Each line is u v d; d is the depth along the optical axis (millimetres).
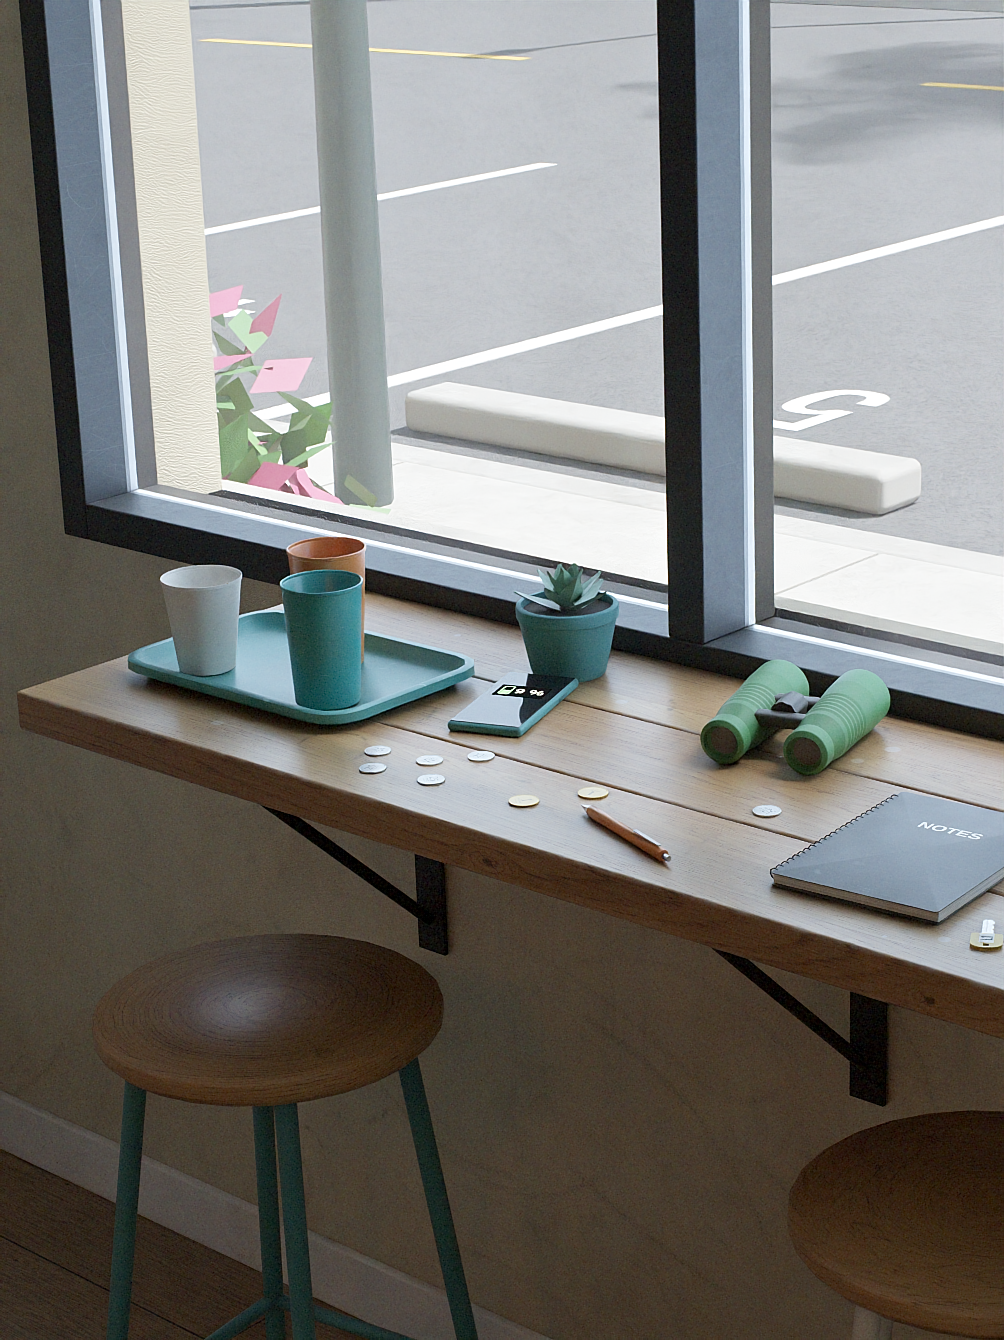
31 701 2732
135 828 3431
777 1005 2788
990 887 2192
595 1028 2973
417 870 3081
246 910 3324
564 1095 3032
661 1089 2929
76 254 3244
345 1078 2550
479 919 3052
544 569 2991
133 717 2659
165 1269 3487
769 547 2774
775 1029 2798
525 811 2389
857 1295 2171
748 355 2691
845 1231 2236
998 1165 2331
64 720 2703
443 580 2966
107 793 3451
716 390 2664
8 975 3703
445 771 2489
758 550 2762
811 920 2149
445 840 2379
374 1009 2662
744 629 2767
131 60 3308
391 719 2626
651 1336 3037
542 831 2344
